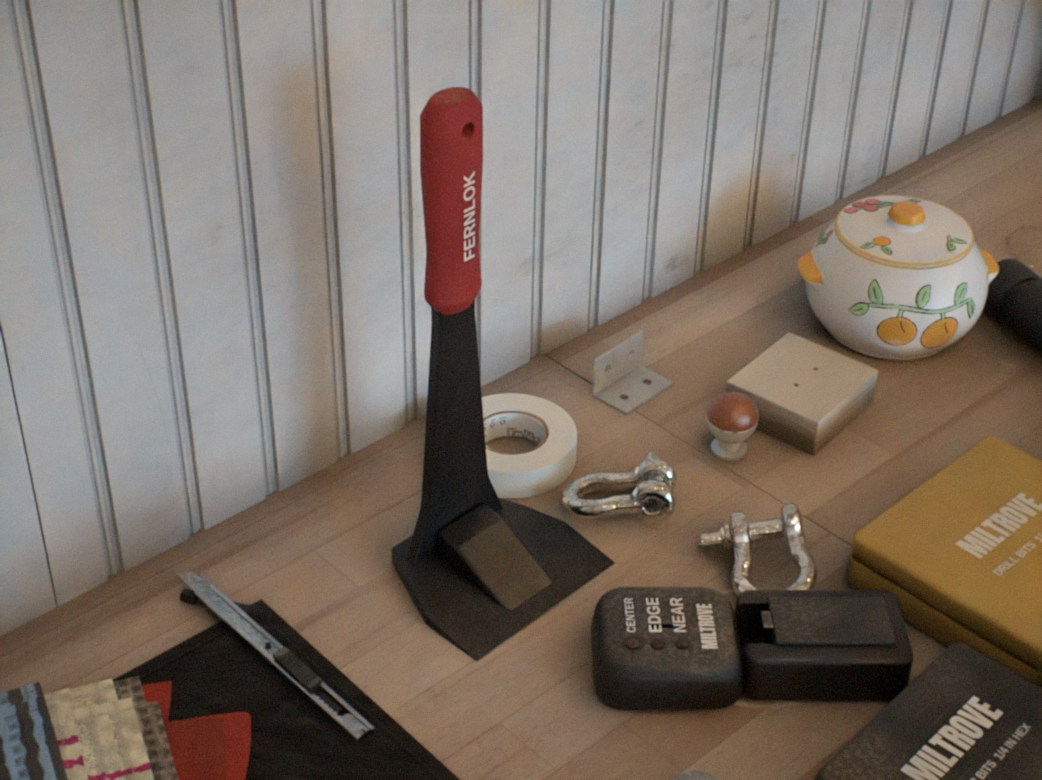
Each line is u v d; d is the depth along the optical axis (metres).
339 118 0.848
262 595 0.876
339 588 0.881
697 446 0.984
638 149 1.031
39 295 0.770
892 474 0.966
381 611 0.867
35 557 0.840
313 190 0.858
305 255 0.875
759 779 0.780
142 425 0.850
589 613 0.869
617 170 1.026
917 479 0.963
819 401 0.980
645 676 0.798
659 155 1.051
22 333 0.773
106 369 0.817
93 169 0.759
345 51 0.831
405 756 0.785
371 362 0.949
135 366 0.829
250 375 0.887
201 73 0.776
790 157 1.153
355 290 0.913
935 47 1.220
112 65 0.741
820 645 0.810
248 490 0.927
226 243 0.834
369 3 0.827
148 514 0.882
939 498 0.894
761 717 0.812
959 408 1.019
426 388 0.993
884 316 1.023
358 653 0.843
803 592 0.840
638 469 0.933
